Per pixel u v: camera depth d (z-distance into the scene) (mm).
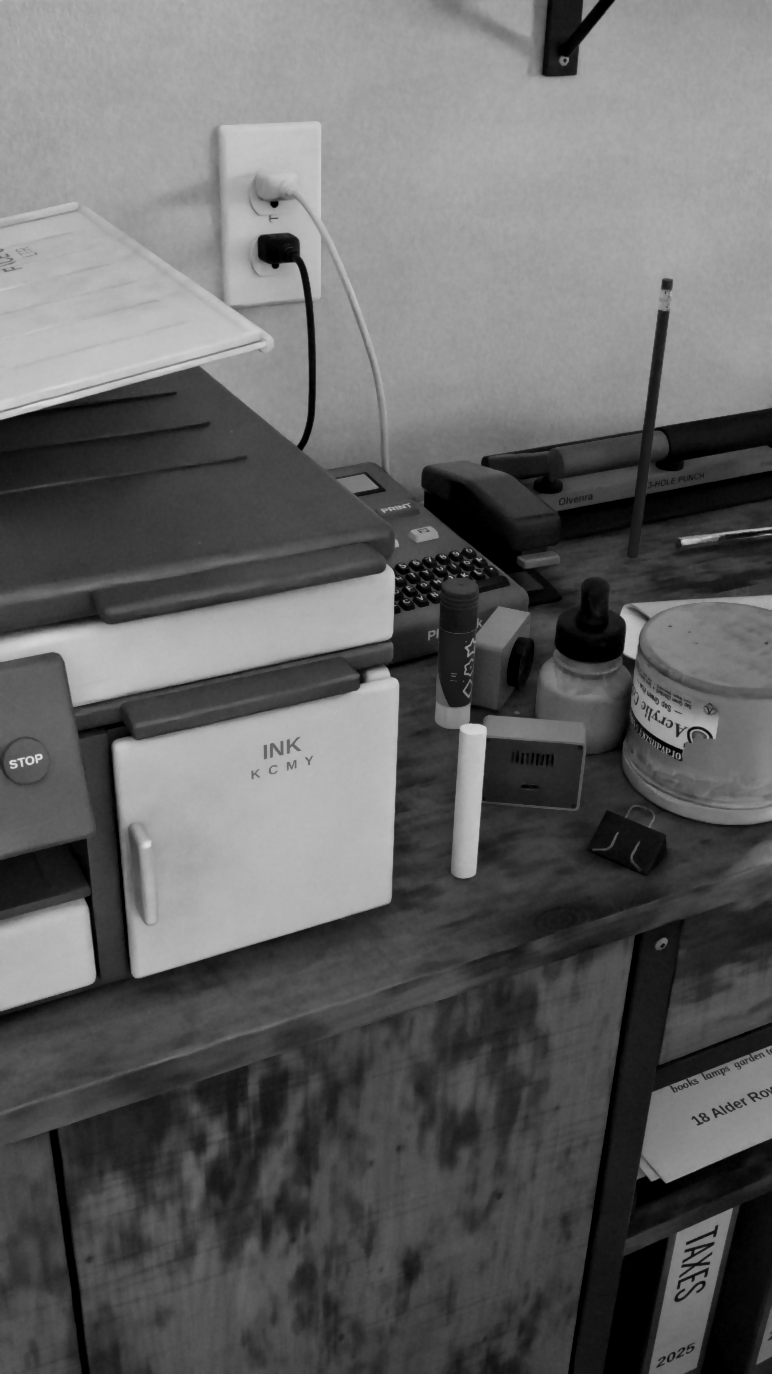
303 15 844
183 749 508
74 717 475
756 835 670
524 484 981
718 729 651
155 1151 586
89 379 487
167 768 508
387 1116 645
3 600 458
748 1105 883
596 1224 772
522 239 985
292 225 898
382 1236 688
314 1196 649
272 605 505
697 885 635
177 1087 543
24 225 690
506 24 905
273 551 496
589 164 981
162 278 589
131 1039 542
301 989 569
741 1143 854
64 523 508
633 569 931
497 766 675
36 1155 556
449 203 946
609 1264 798
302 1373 713
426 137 917
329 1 847
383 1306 717
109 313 557
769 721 646
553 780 676
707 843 663
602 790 700
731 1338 1079
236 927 561
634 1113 735
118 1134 571
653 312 1067
